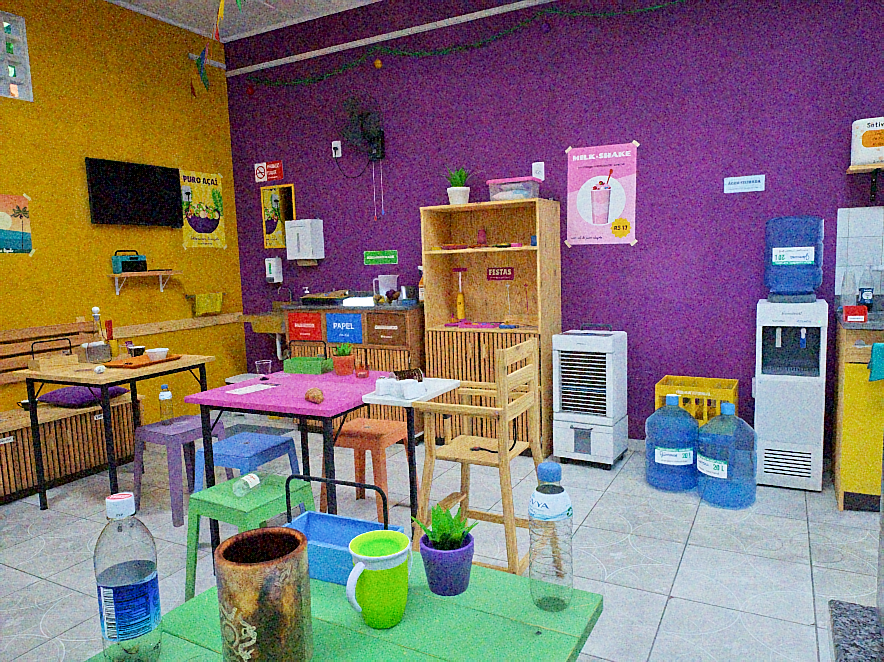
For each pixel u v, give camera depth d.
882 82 3.186
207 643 0.855
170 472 3.085
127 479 3.802
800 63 3.341
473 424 4.052
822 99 3.314
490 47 4.140
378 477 2.885
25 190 3.892
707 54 3.544
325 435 2.241
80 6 4.166
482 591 0.962
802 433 3.198
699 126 3.607
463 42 4.226
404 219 4.604
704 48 3.548
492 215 4.262
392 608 0.863
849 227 3.319
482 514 2.560
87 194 4.238
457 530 0.973
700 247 3.679
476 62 4.199
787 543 2.685
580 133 3.930
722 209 3.601
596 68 3.838
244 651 0.730
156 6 4.508
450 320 4.445
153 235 4.688
